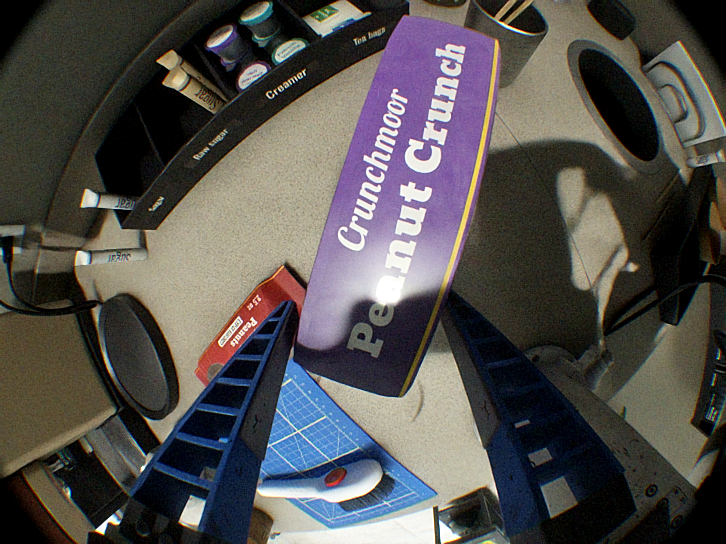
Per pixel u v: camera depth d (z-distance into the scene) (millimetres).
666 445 276
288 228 225
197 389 258
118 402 261
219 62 197
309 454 240
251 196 227
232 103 169
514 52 129
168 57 120
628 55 133
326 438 235
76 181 186
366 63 202
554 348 191
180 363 258
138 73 149
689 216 119
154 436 291
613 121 306
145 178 242
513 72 157
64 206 191
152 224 233
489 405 51
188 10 122
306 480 228
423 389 221
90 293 286
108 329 261
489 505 1021
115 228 262
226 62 184
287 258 227
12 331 105
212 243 237
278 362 79
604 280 187
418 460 228
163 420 279
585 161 180
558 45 164
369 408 229
